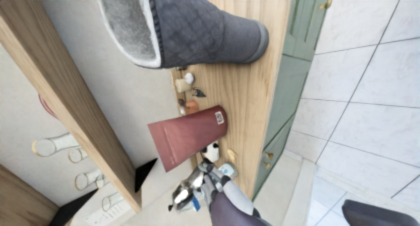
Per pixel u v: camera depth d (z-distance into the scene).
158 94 0.497
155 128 0.215
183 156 0.260
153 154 0.566
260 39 0.148
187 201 0.354
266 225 0.100
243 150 0.296
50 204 0.347
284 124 0.538
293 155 0.874
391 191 0.517
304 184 0.642
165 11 0.062
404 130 0.443
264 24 0.160
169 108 0.554
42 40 0.213
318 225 0.887
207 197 0.165
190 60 0.118
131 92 0.425
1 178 0.263
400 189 0.492
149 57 0.135
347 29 0.491
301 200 0.564
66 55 0.280
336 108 0.604
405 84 0.413
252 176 0.298
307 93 0.696
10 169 0.284
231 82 0.256
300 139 0.815
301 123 0.777
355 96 0.533
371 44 0.451
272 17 0.149
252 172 0.292
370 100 0.498
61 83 0.226
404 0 0.364
